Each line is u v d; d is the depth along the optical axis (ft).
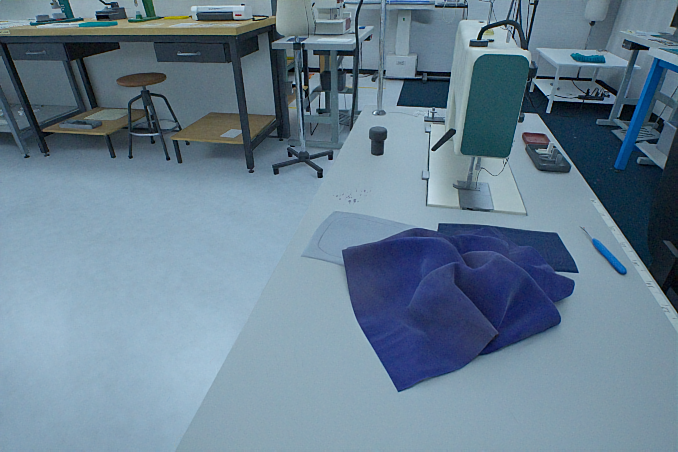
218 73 10.006
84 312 5.154
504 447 1.188
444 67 16.542
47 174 8.863
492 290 1.538
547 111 12.313
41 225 7.005
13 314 5.124
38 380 4.266
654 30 11.309
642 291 1.763
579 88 13.163
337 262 1.969
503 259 1.609
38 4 9.998
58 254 6.254
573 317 1.637
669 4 10.670
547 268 1.826
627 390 1.342
